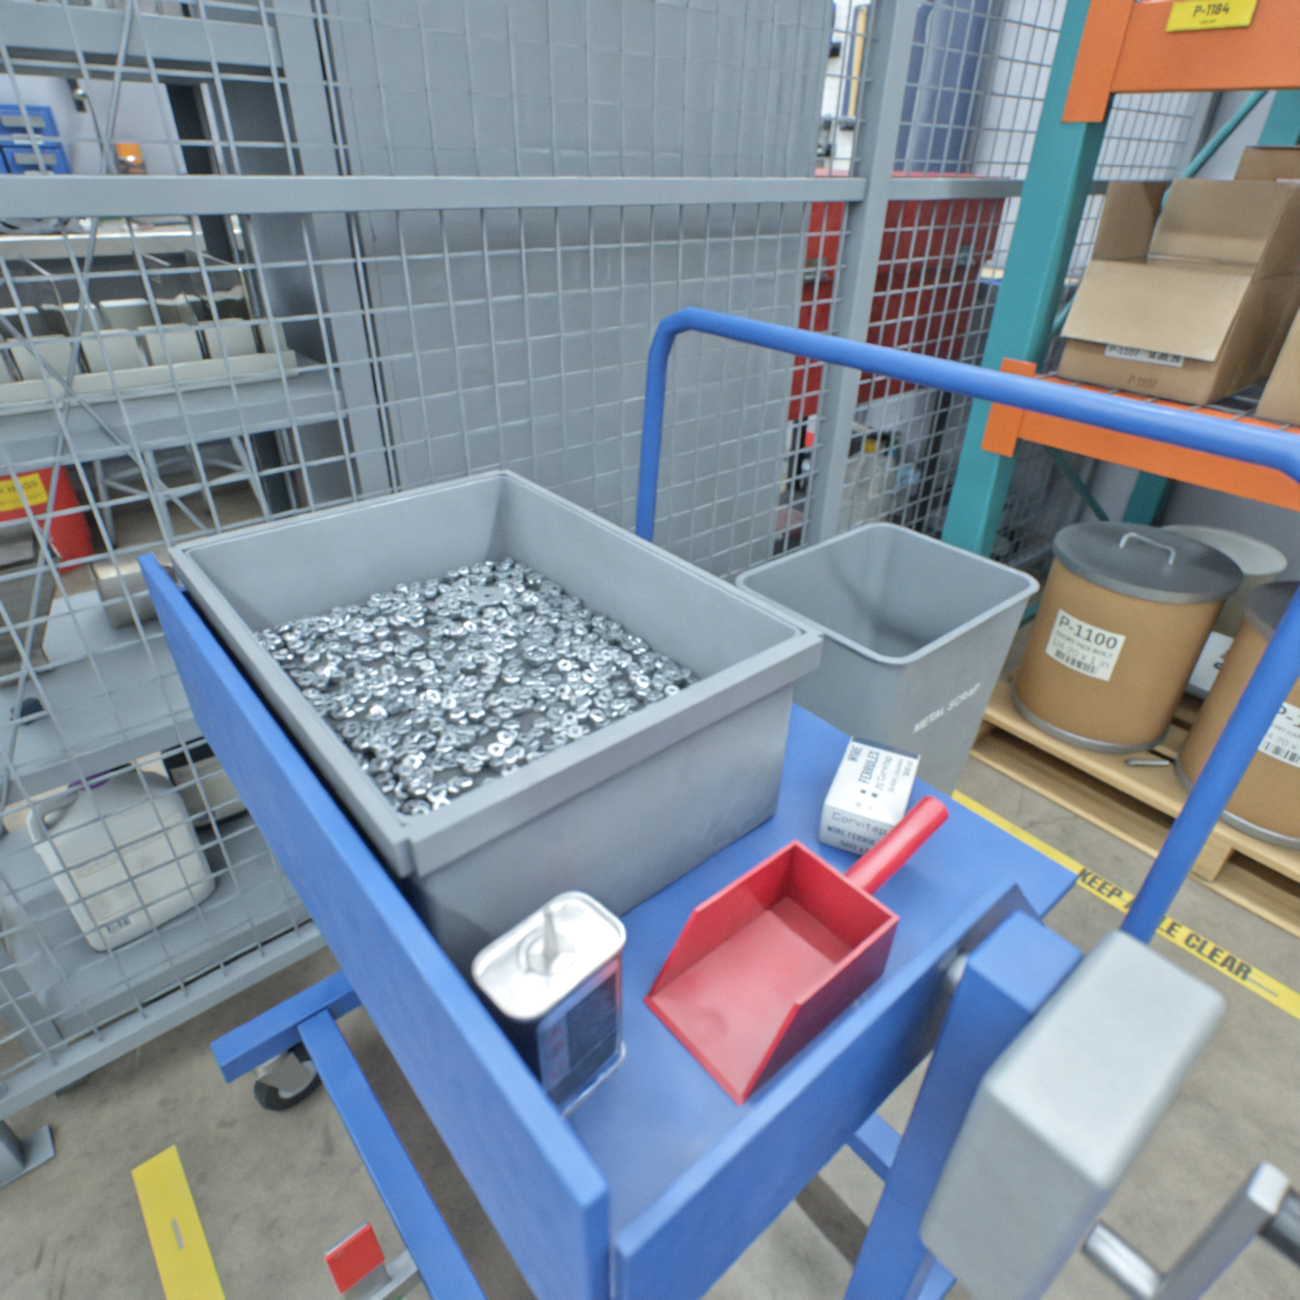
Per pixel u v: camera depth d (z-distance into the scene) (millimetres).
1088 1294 924
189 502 2863
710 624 625
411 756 558
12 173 2098
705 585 614
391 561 759
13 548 1057
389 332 945
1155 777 1521
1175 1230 982
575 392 1151
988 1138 331
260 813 584
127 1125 1056
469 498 785
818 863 527
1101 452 1312
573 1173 266
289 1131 1055
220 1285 911
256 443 1327
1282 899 1410
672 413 1290
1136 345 1227
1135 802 1615
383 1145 888
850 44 2474
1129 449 1278
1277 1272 947
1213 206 1305
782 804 651
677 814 540
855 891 508
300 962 1272
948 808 652
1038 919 518
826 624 1427
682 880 581
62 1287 906
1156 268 1197
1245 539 2067
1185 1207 1004
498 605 756
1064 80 1177
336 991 1042
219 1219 967
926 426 2732
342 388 951
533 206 912
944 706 1205
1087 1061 330
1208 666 1689
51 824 1055
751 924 546
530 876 464
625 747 450
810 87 1194
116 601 818
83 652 1108
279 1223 965
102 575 1189
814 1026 470
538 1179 291
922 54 2289
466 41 808
